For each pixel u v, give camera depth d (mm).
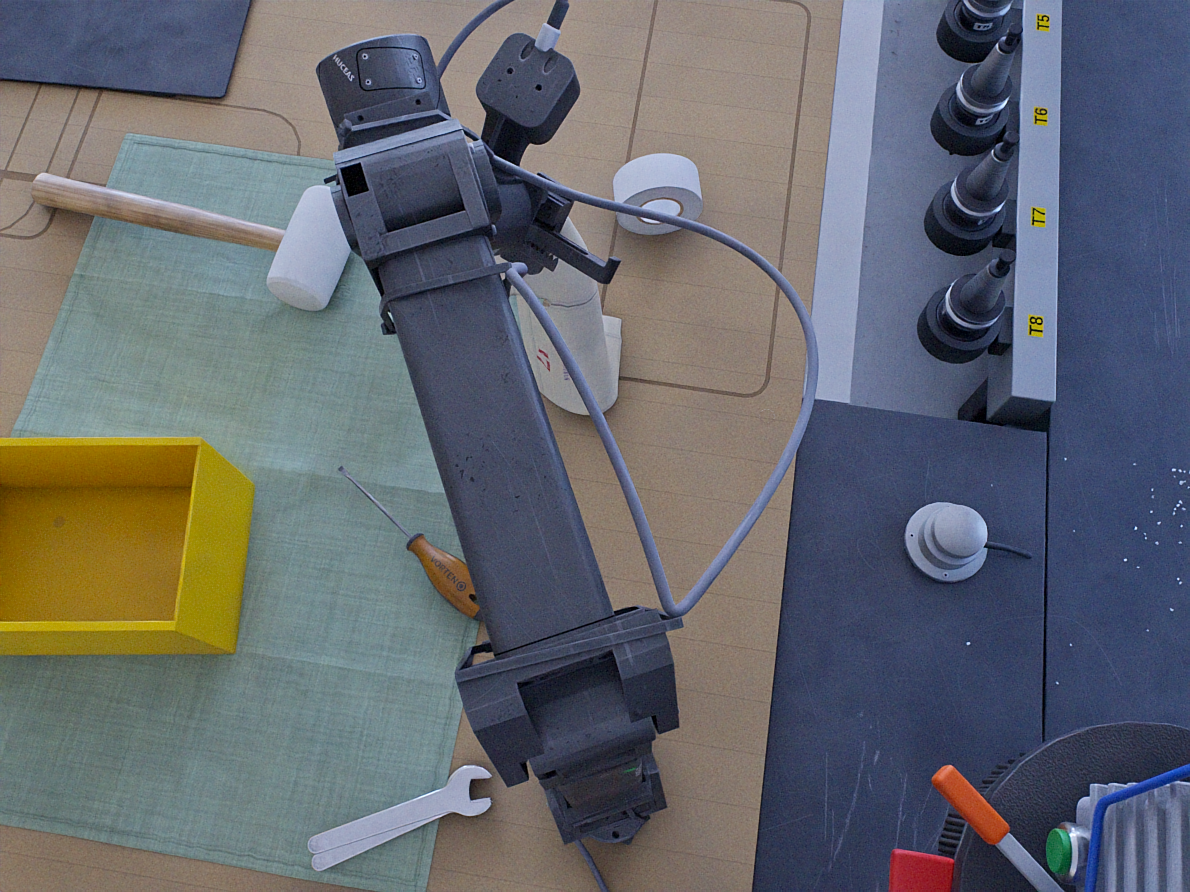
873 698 849
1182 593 876
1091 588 879
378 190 451
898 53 1247
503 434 426
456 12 1073
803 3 1073
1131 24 1078
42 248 982
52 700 839
